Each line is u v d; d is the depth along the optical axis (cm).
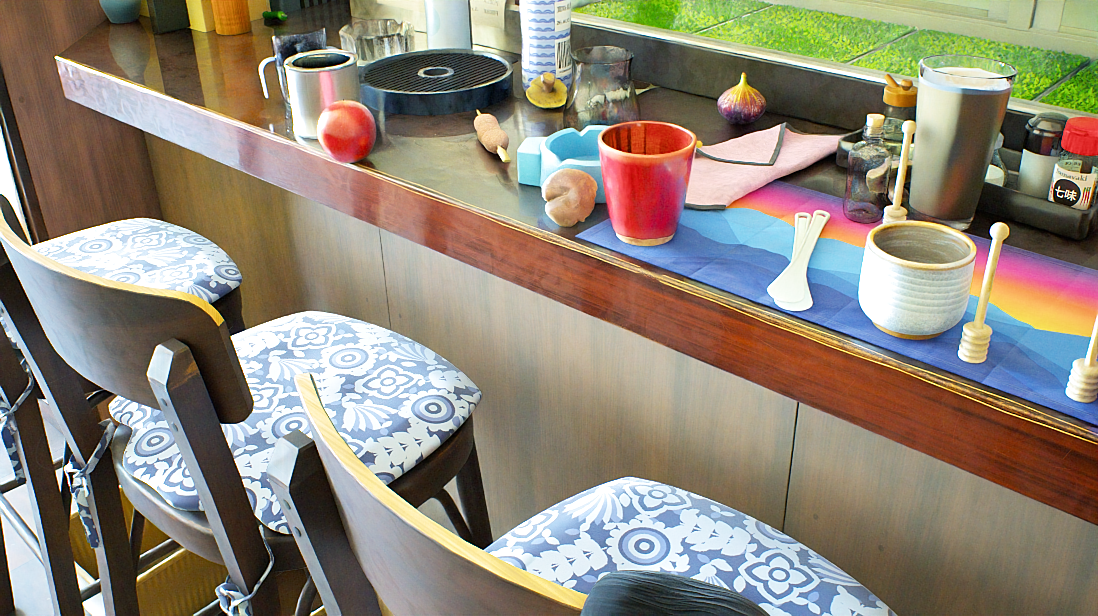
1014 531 99.2
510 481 155.8
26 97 177.5
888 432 78.7
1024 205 95.4
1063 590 97.9
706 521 103.3
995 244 71.2
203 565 177.2
